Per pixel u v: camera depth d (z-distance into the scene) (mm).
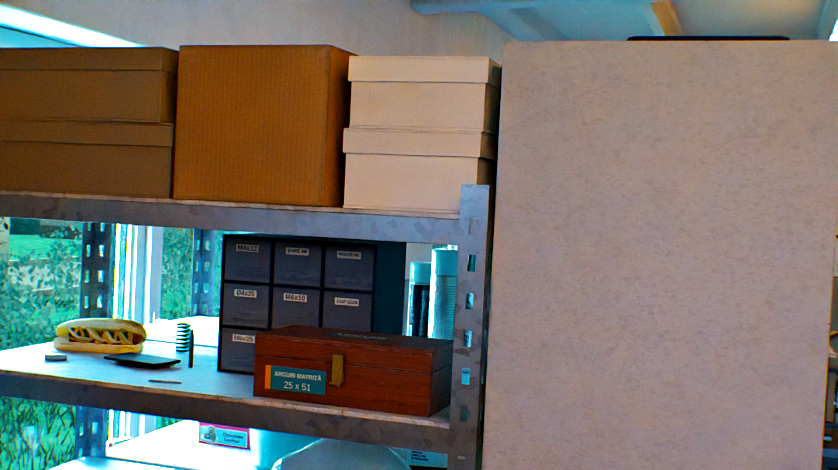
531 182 1329
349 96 1492
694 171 1264
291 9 3421
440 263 1981
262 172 1457
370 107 1413
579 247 1311
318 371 1439
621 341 1296
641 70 1282
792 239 1229
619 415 1298
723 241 1254
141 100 1519
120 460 2004
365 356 1415
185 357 1785
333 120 1443
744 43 1242
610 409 1302
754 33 6746
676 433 1276
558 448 1324
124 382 1531
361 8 4011
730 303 1253
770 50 1233
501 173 1341
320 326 1602
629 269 1291
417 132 1393
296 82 1437
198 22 2866
